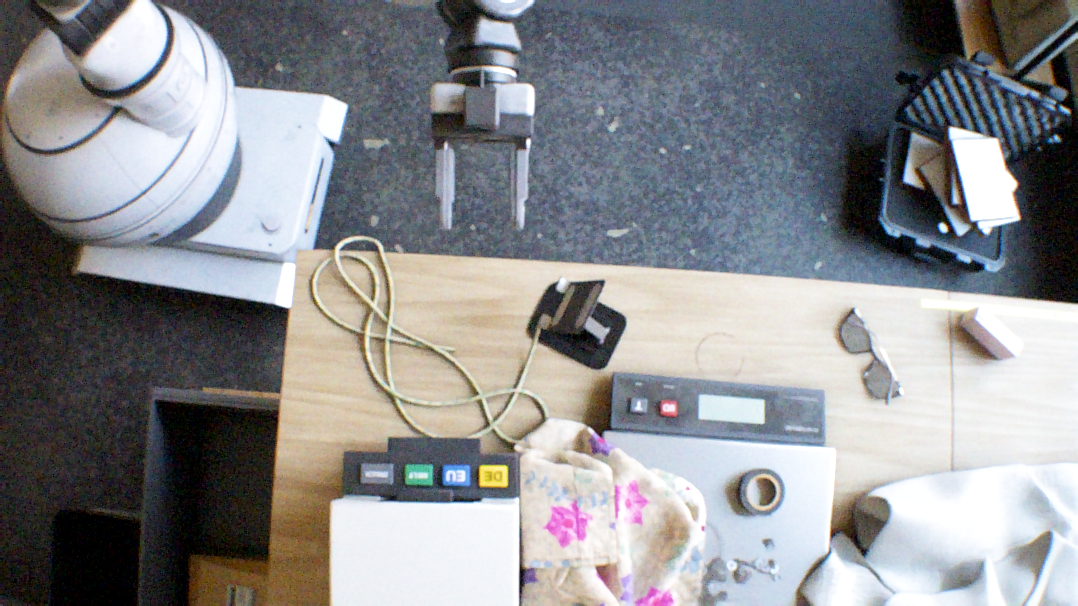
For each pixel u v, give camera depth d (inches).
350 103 78.51
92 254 69.52
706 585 34.42
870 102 79.28
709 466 35.43
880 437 37.45
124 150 49.19
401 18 80.43
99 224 52.29
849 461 37.23
